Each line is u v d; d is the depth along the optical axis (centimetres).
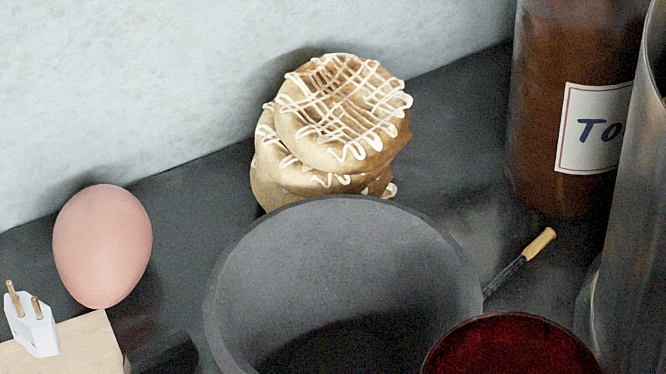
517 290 92.1
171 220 96.1
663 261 74.6
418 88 102.7
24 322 85.7
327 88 91.3
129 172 97.8
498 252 93.9
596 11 81.8
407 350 87.9
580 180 91.9
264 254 84.9
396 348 88.6
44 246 95.1
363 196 85.9
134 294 92.5
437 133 100.1
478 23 103.1
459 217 95.7
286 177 89.4
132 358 87.0
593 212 94.5
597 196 93.3
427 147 99.4
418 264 85.4
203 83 94.9
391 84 91.0
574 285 92.2
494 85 102.7
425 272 85.2
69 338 90.2
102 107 92.4
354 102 90.5
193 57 92.9
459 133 100.1
